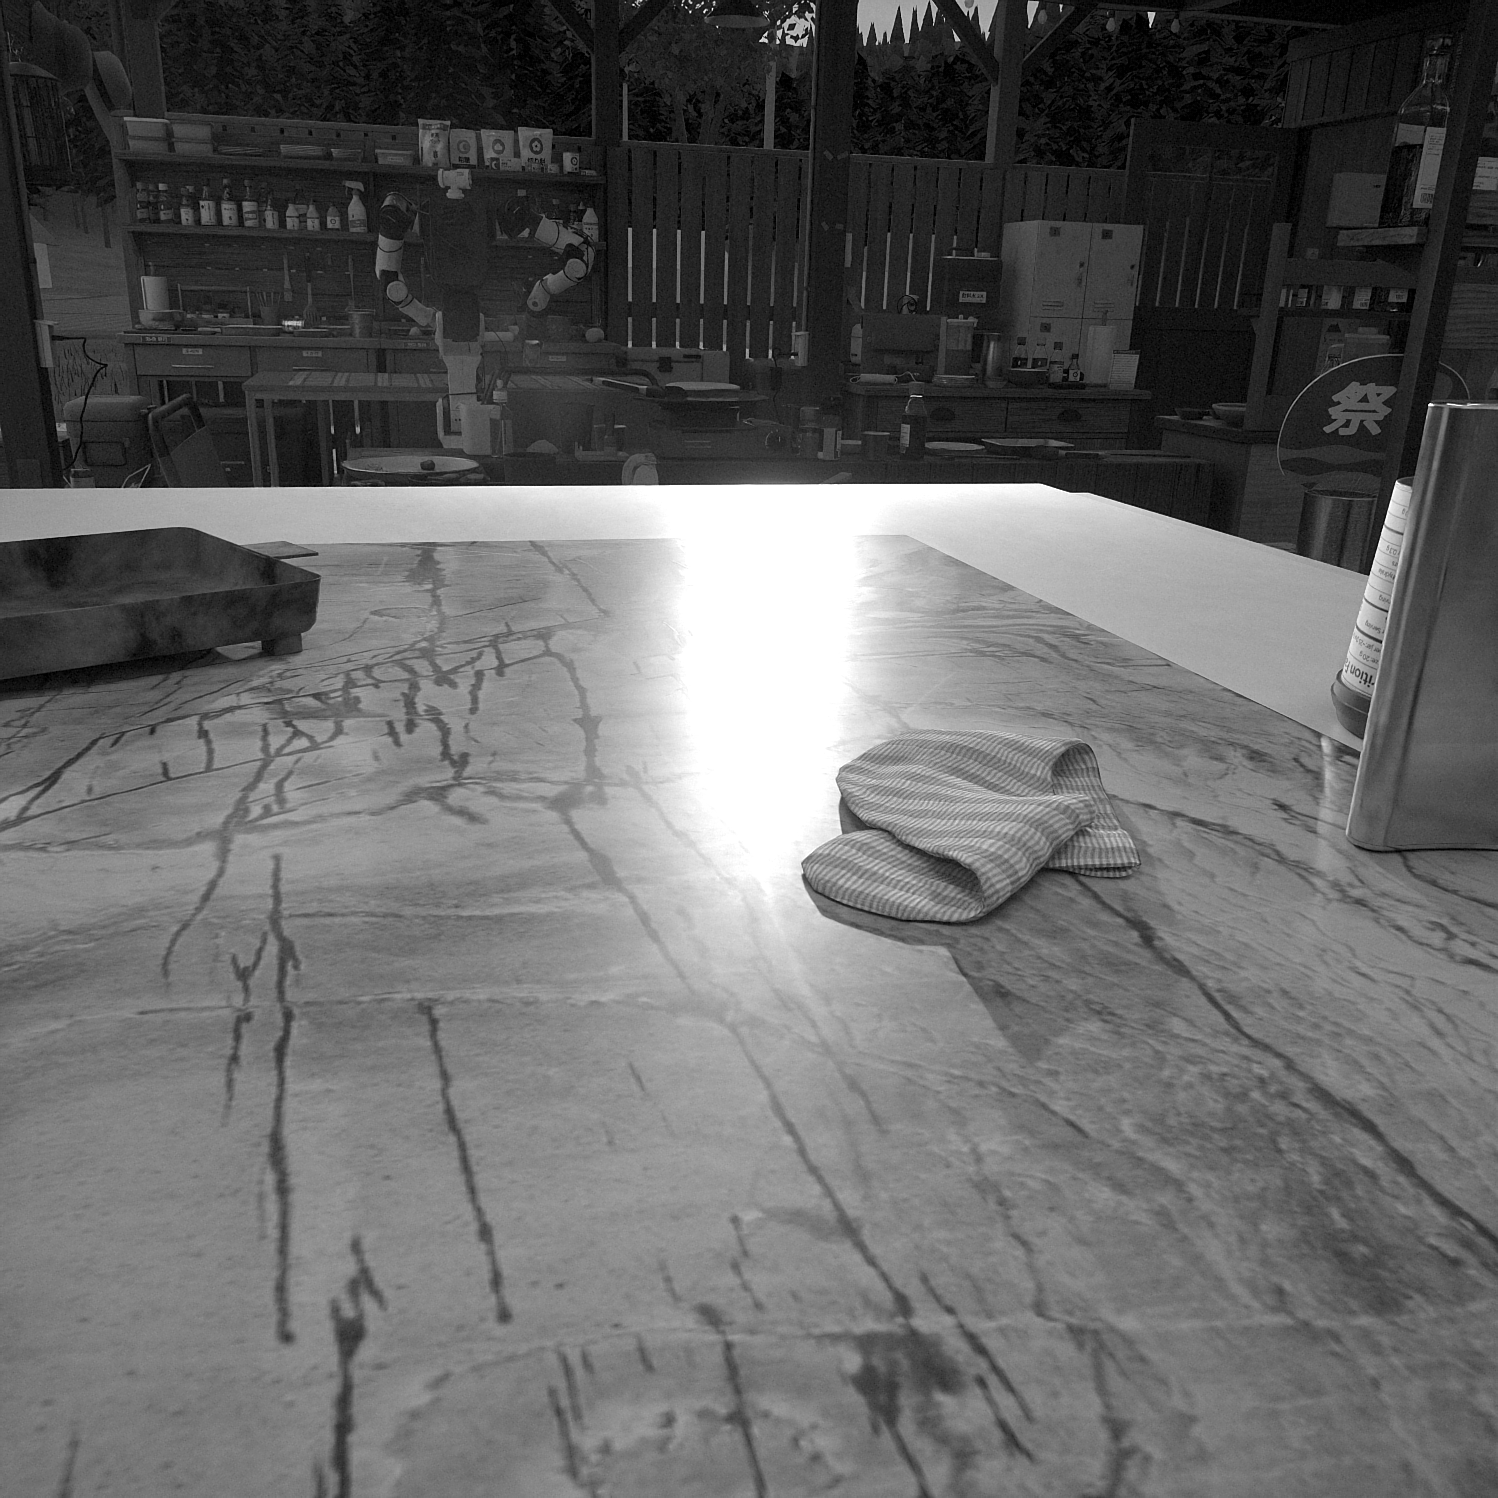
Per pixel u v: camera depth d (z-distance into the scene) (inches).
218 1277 10.20
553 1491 8.48
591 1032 13.73
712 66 665.44
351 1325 9.77
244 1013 13.87
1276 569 39.76
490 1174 11.48
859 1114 12.50
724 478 123.03
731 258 272.91
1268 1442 9.02
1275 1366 9.67
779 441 123.41
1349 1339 9.95
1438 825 18.90
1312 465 73.10
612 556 38.23
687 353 258.60
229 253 248.20
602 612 31.57
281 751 21.59
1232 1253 10.82
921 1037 13.83
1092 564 39.60
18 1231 10.62
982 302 276.89
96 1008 13.87
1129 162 280.78
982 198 281.74
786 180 270.54
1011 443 139.64
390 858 17.71
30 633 23.34
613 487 51.87
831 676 26.87
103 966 14.72
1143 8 279.34
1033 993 14.79
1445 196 64.14
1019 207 284.29
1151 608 34.07
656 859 17.95
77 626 23.84
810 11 739.51
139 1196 11.07
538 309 203.76
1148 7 278.35
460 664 26.86
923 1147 12.04
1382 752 18.50
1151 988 14.98
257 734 22.36
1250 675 28.13
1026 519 47.43
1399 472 68.21
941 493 53.13
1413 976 15.45
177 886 16.70
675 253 269.84
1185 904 17.12
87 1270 10.23
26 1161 11.45
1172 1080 13.21
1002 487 55.42
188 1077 12.73
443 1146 11.84
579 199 260.25
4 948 15.04
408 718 23.43
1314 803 20.79
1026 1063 13.42
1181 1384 9.48
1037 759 20.52
